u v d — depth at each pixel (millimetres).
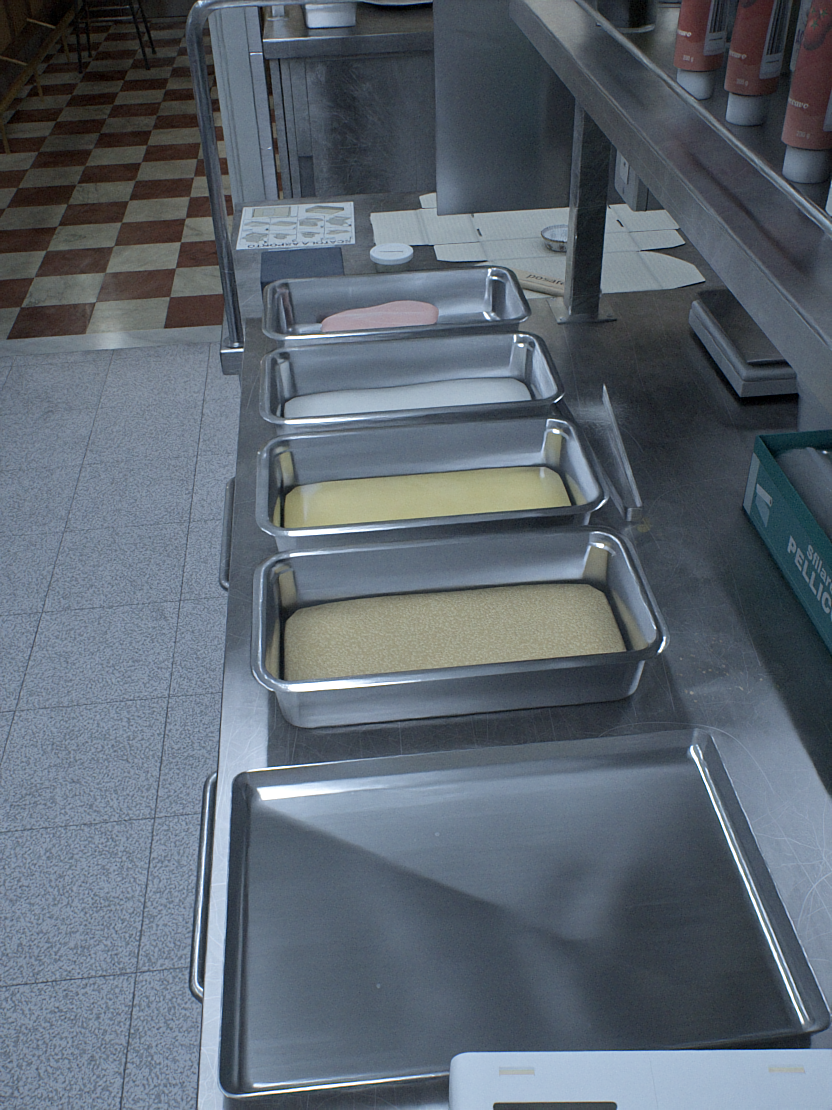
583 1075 530
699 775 801
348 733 848
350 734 847
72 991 1655
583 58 913
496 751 806
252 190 3123
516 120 1393
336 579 939
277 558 923
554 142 1415
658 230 1814
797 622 936
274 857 754
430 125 2967
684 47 784
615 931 700
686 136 735
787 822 767
